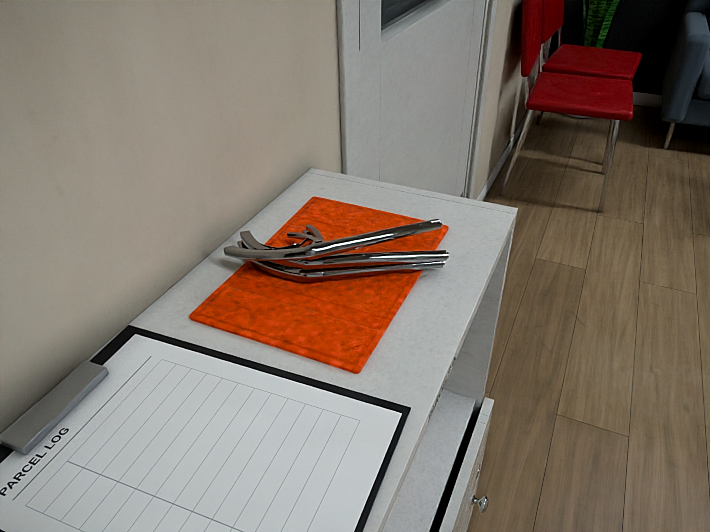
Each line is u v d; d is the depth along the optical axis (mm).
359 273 648
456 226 759
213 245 715
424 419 495
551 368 1704
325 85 893
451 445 942
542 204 2524
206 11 602
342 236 734
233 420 492
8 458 463
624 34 3361
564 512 1326
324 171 900
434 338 580
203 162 658
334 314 606
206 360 553
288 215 788
